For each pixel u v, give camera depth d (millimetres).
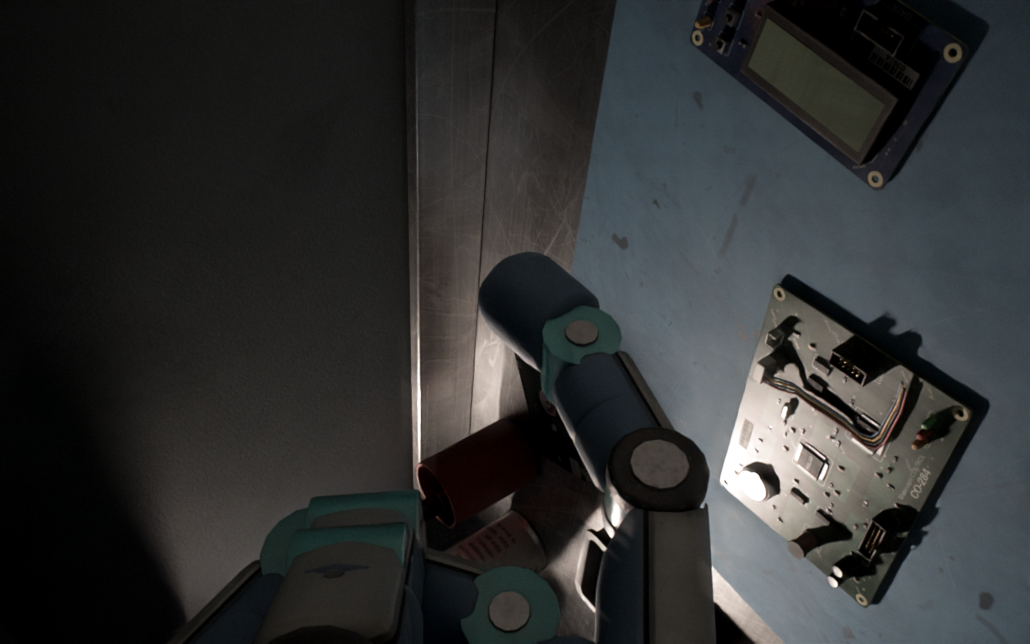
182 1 442
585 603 806
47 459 582
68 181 466
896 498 427
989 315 350
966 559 411
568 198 564
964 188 337
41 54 417
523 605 115
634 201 507
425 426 812
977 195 334
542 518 809
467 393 819
